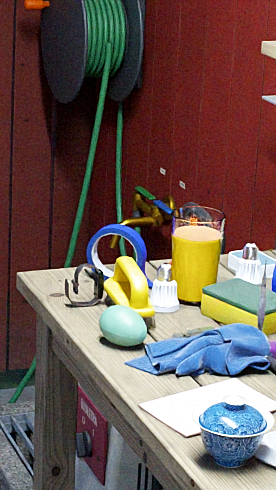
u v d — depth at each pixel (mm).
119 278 2067
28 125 3527
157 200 3053
